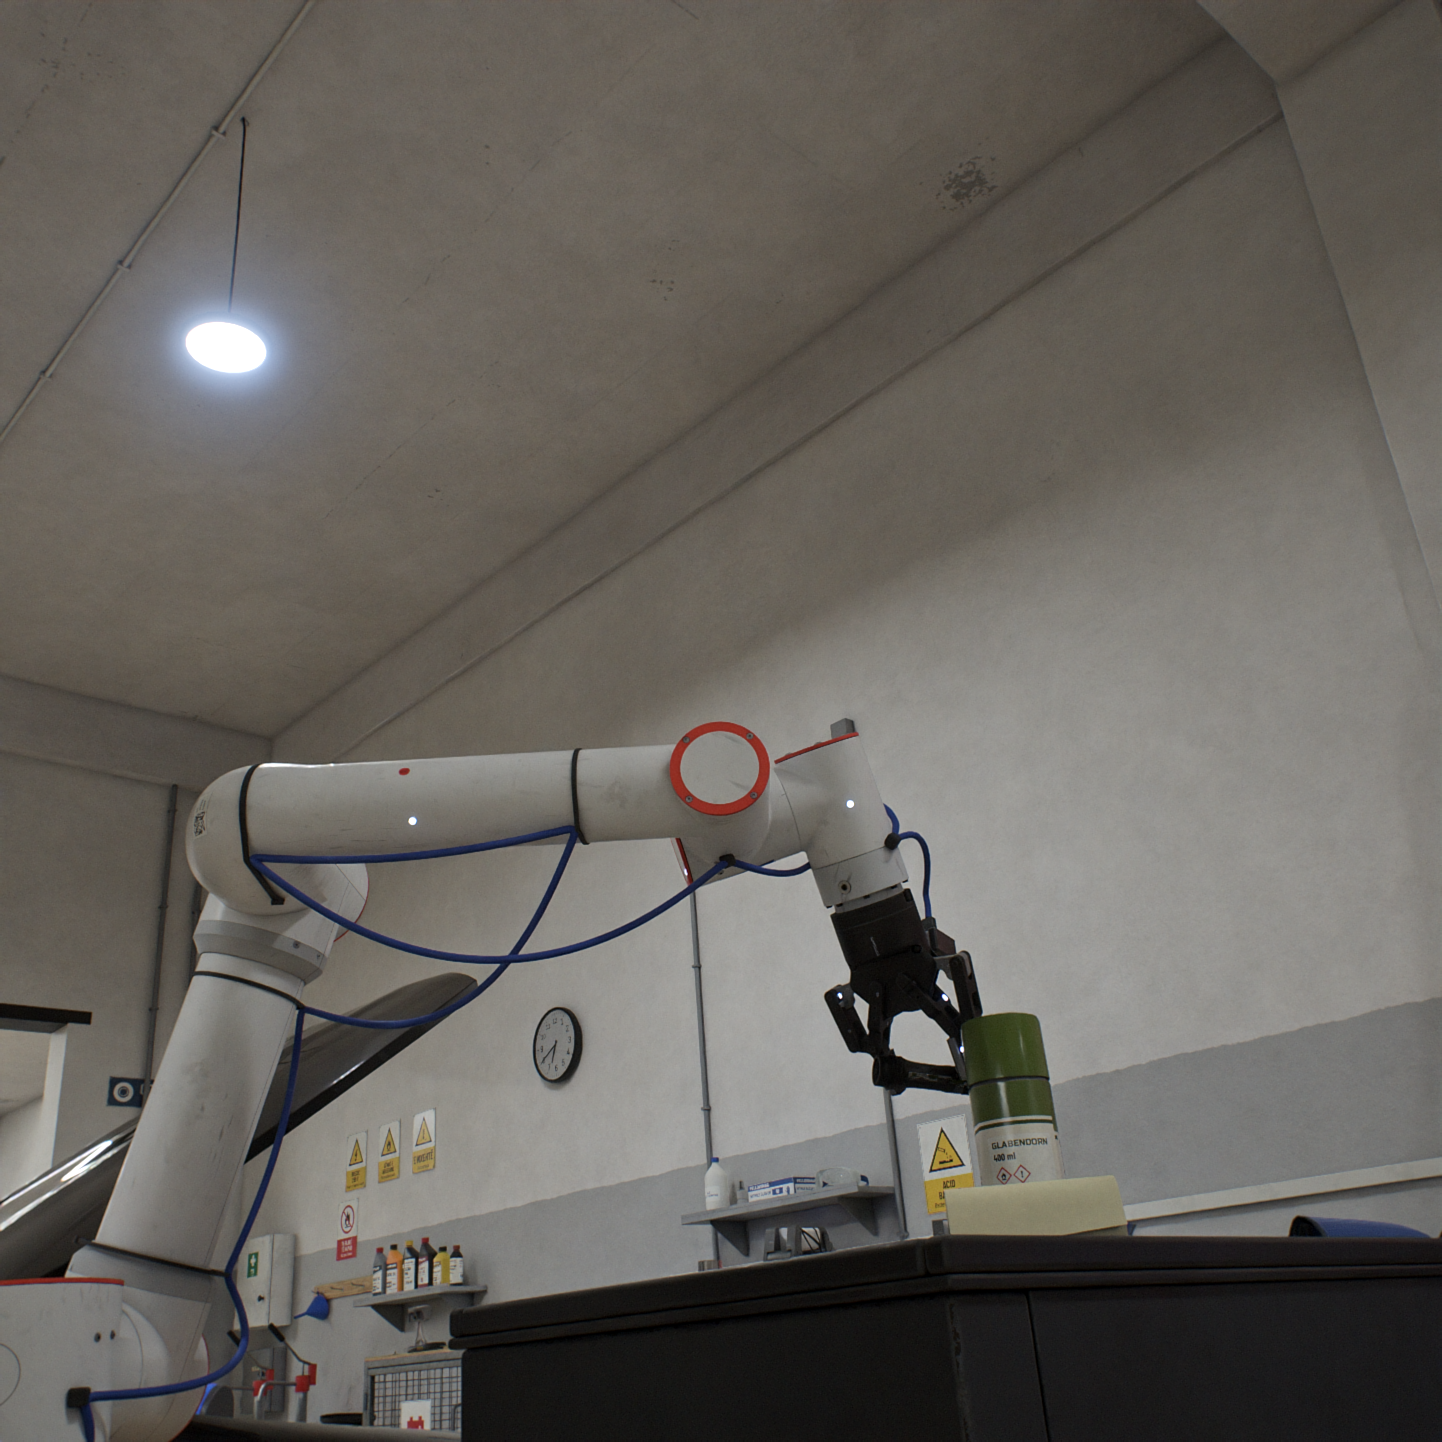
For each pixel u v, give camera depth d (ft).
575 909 20.935
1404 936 12.077
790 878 17.744
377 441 21.101
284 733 29.749
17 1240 8.198
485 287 18.331
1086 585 15.402
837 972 16.793
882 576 17.770
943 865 15.977
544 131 16.129
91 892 26.782
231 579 24.293
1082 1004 14.242
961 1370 2.424
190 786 28.662
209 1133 3.837
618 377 20.159
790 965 17.394
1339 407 13.663
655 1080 18.747
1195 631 14.268
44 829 26.608
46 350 18.813
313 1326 23.676
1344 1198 11.947
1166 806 14.055
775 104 16.017
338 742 27.767
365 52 15.019
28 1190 10.336
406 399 20.266
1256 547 13.978
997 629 16.188
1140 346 15.608
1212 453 14.603
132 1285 3.628
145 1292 3.633
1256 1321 3.068
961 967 4.011
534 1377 3.239
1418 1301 3.587
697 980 18.487
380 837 3.745
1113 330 15.940
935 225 17.903
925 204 17.566
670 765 3.719
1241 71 15.308
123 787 27.923
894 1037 15.929
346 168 16.407
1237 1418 2.898
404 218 17.164
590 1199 19.167
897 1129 15.600
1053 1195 3.169
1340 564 13.284
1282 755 13.273
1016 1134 3.542
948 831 16.037
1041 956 14.733
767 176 16.972
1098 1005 14.105
